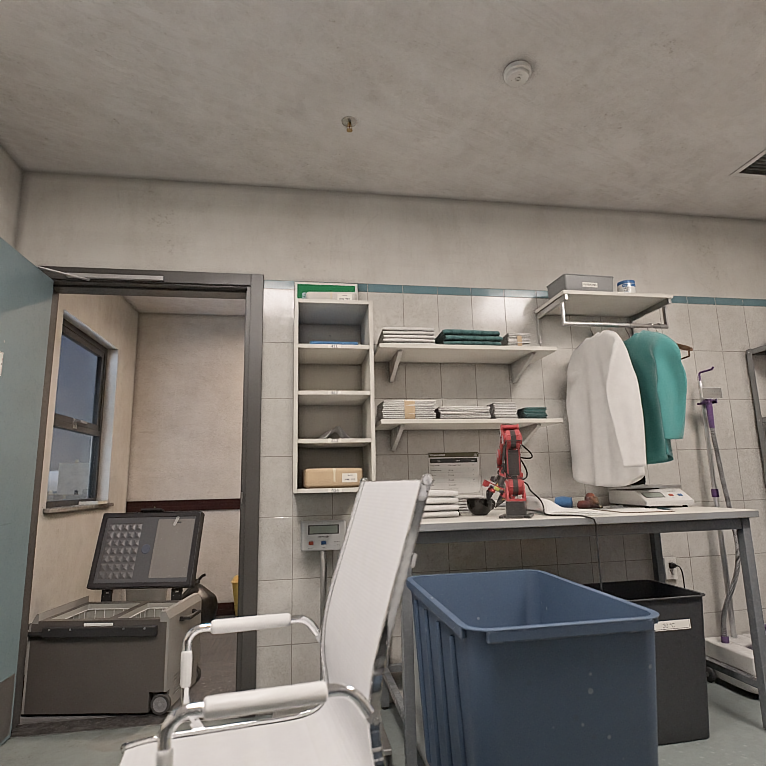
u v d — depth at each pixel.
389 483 1.256
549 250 3.154
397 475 2.755
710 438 3.100
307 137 2.522
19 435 2.325
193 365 4.689
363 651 1.042
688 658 2.144
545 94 2.276
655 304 2.934
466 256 3.056
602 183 2.981
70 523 3.316
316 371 2.776
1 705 2.186
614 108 2.373
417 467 2.781
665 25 1.938
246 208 2.889
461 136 2.543
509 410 2.679
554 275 3.129
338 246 2.937
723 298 3.298
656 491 2.641
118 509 4.196
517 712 1.194
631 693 1.244
